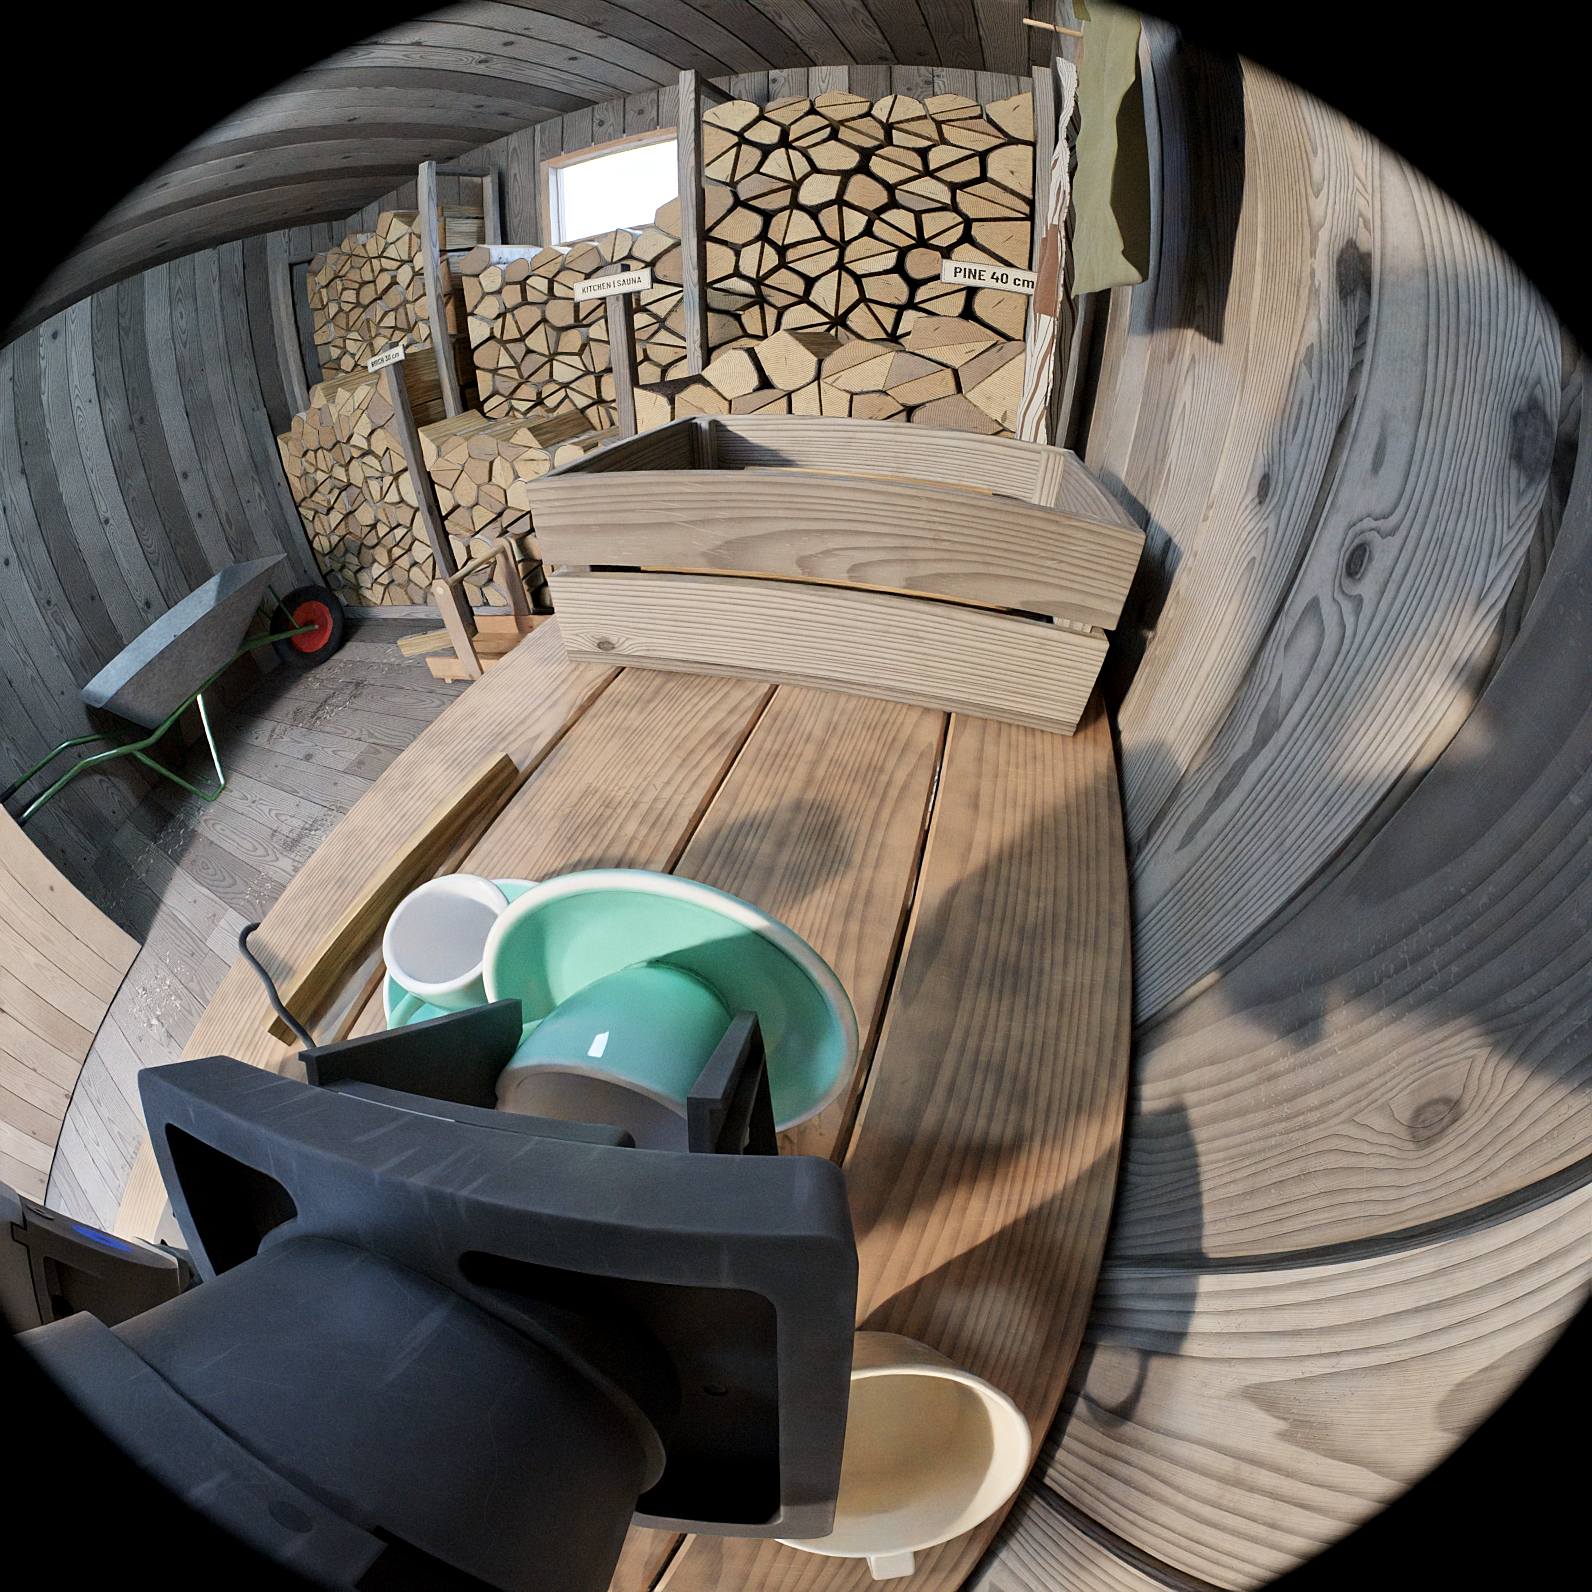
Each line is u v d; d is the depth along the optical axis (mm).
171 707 1171
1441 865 89
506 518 1626
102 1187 484
